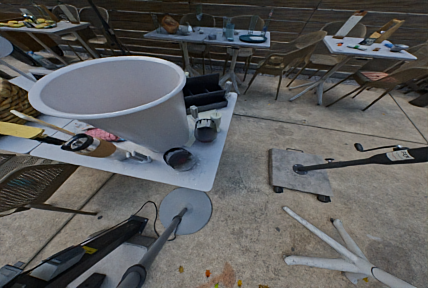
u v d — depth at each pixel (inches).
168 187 38.77
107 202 35.92
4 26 55.61
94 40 74.05
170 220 32.61
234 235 31.79
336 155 46.93
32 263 28.12
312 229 27.71
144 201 36.24
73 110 8.18
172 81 10.41
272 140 50.79
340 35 46.57
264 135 52.35
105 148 11.27
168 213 33.54
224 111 20.41
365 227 33.30
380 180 41.28
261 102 66.35
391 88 49.97
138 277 9.63
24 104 17.51
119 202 35.97
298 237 31.77
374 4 51.84
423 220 34.51
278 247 30.51
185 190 37.38
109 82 10.49
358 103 67.27
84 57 98.46
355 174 42.42
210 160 14.88
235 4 59.75
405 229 33.18
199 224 32.30
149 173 13.77
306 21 60.69
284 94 71.36
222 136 17.17
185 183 13.17
